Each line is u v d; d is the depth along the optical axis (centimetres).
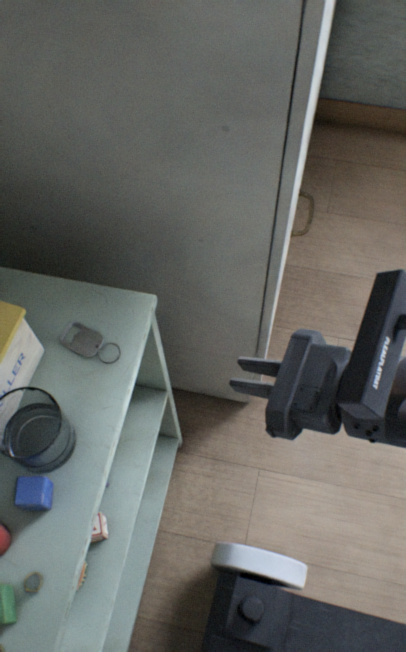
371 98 180.3
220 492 148.5
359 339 50.5
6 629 69.0
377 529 144.1
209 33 59.6
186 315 118.0
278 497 147.6
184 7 57.7
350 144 187.5
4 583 70.8
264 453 151.8
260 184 78.3
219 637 118.9
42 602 69.9
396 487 147.6
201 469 150.8
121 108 71.4
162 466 142.3
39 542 72.5
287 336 163.7
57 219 96.6
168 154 77.0
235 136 71.5
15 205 95.5
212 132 71.8
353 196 180.2
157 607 139.1
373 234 174.9
